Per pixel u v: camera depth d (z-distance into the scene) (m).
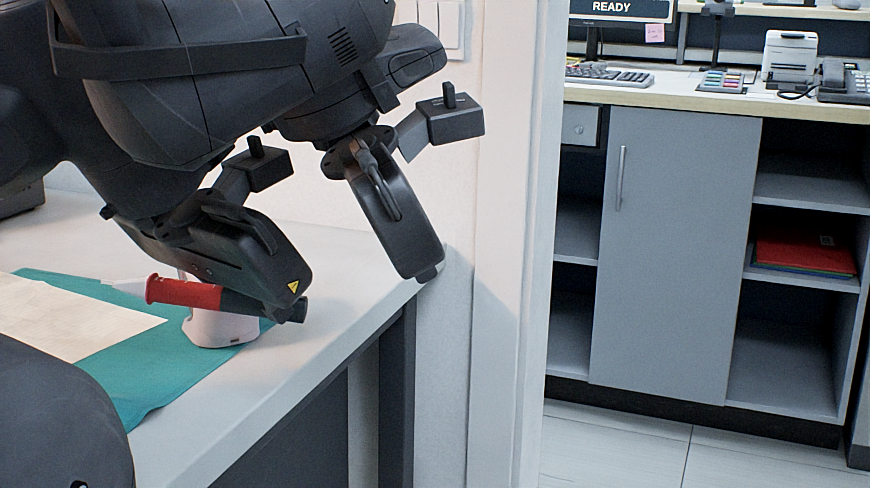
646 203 2.372
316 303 1.021
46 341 0.906
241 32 0.499
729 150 2.265
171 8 0.501
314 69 0.524
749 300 2.997
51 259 1.135
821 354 2.756
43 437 0.212
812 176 2.512
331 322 0.971
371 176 0.609
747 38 2.784
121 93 0.486
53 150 0.633
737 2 2.712
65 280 1.066
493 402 1.281
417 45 0.638
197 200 0.738
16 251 1.160
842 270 2.322
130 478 0.242
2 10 0.582
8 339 0.236
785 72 2.463
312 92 0.543
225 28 0.498
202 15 0.498
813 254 2.435
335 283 1.081
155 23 0.495
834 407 2.438
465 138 0.689
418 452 1.362
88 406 0.231
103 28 0.460
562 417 2.597
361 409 1.374
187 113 0.505
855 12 2.541
